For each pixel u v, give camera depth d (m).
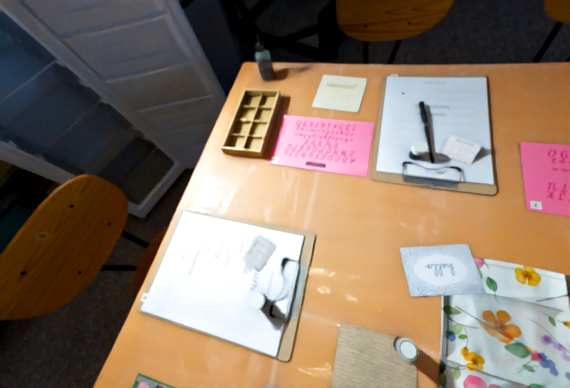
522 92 0.550
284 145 0.604
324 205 0.521
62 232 0.634
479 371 0.367
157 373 0.442
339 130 0.593
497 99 0.554
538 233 0.430
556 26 0.841
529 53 1.508
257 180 0.576
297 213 0.524
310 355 0.412
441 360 0.378
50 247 0.617
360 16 0.863
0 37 0.980
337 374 0.392
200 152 1.403
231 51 1.659
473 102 0.555
